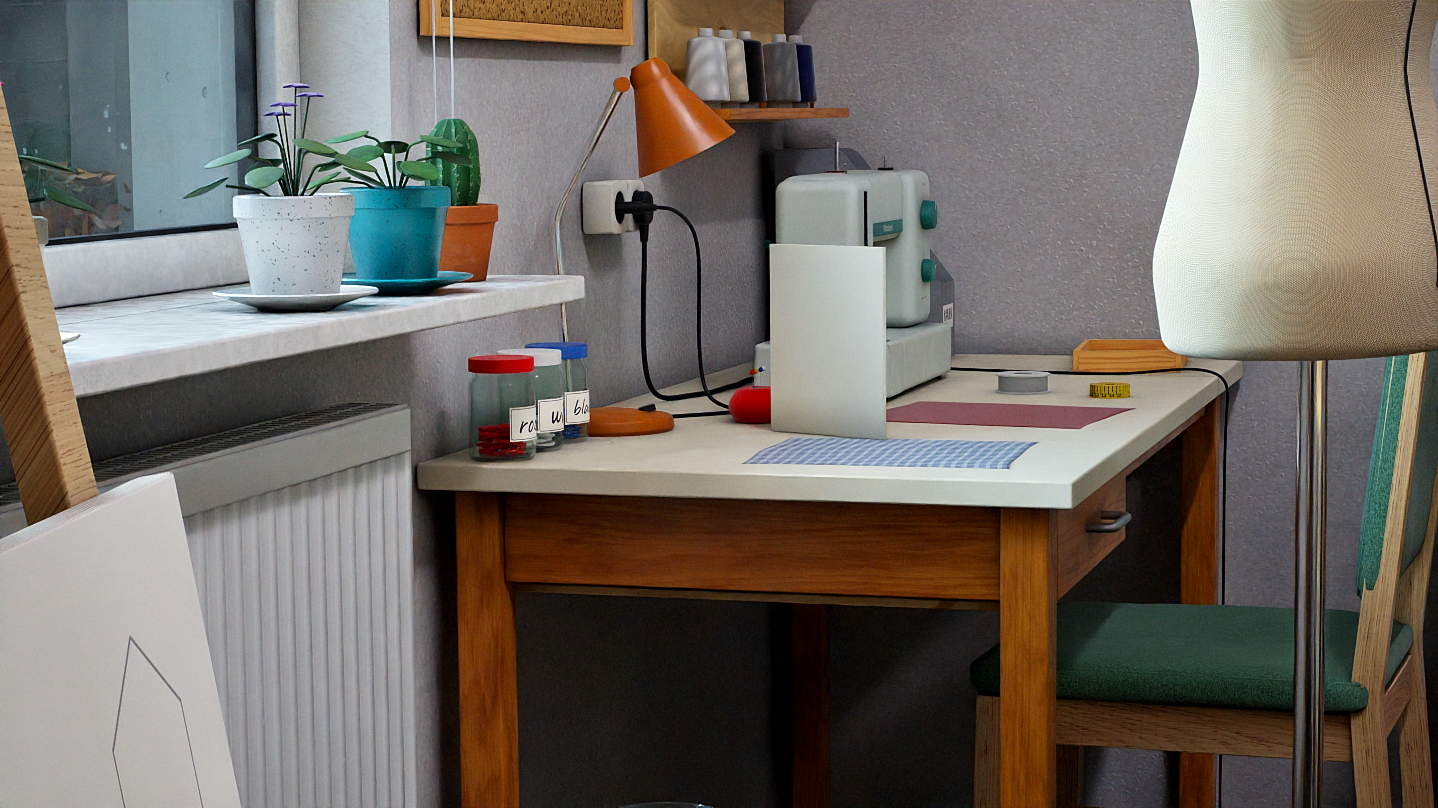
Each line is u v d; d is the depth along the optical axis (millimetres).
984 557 2922
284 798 2535
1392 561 3191
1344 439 4203
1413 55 2531
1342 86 2473
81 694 1073
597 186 3523
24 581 1034
